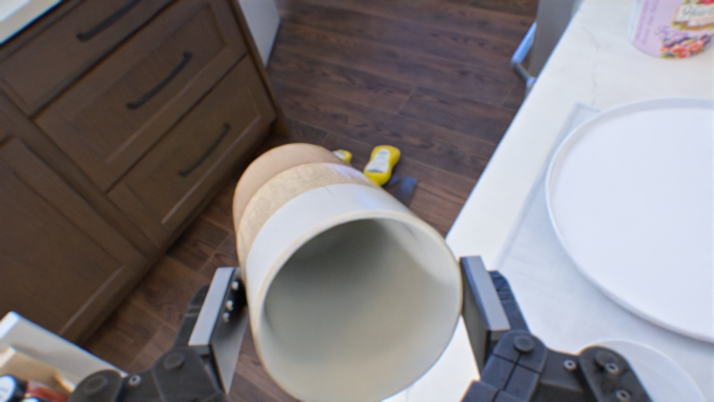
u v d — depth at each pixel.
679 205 0.461
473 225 0.499
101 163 1.276
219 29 1.461
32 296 1.256
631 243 0.448
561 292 0.441
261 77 1.707
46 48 1.070
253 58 1.642
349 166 0.214
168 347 1.494
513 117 1.792
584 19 0.655
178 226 1.619
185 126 1.470
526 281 0.453
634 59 0.596
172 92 1.398
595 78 0.589
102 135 1.261
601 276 0.433
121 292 1.611
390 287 0.204
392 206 0.153
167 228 1.552
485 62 1.993
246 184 0.226
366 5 2.386
